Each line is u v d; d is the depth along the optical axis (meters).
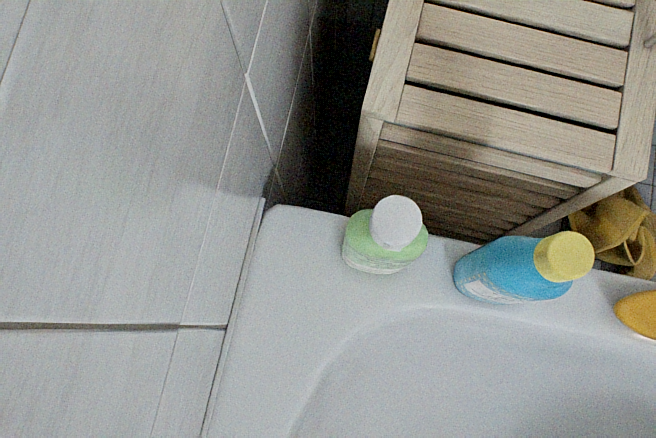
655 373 0.617
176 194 0.314
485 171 0.695
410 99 0.597
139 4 0.218
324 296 0.578
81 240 0.212
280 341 0.567
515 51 0.611
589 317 0.579
